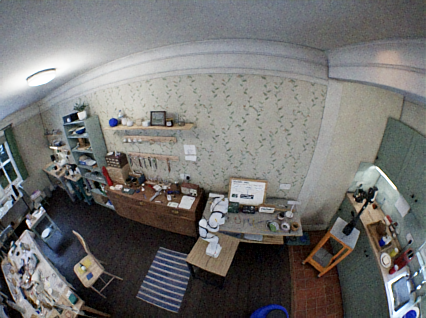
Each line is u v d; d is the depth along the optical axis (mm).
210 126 1660
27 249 752
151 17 534
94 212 2536
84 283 974
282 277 1529
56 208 2405
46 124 2465
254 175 1845
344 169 1497
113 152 2188
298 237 2062
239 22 685
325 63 1017
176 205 1833
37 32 177
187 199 1927
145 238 2176
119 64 1442
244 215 1718
